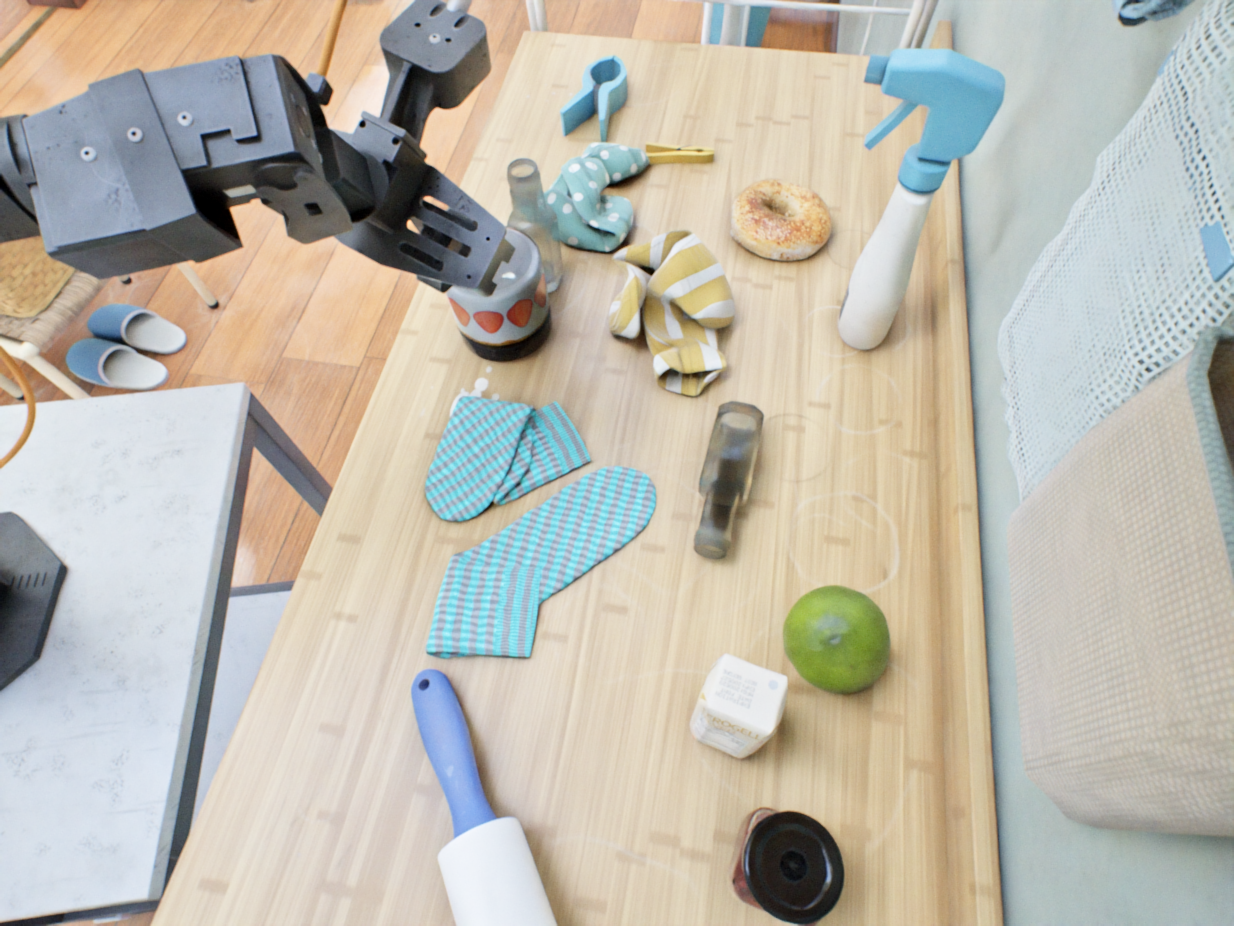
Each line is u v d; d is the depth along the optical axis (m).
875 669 0.453
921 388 0.623
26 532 0.660
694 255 0.612
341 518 0.579
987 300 0.572
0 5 2.444
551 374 0.641
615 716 0.500
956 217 0.657
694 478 0.588
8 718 0.590
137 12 2.410
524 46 0.879
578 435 0.605
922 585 0.539
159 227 0.301
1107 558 0.248
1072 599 0.266
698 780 0.479
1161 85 0.278
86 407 0.737
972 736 0.445
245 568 1.446
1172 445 0.224
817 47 2.218
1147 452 0.236
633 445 0.604
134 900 0.526
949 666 0.493
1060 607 0.274
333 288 1.801
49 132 0.301
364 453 0.608
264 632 1.051
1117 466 0.251
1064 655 0.266
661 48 0.869
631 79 0.841
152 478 0.694
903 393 0.621
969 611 0.483
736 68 0.846
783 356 0.644
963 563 0.499
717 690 0.407
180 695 0.595
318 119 0.366
